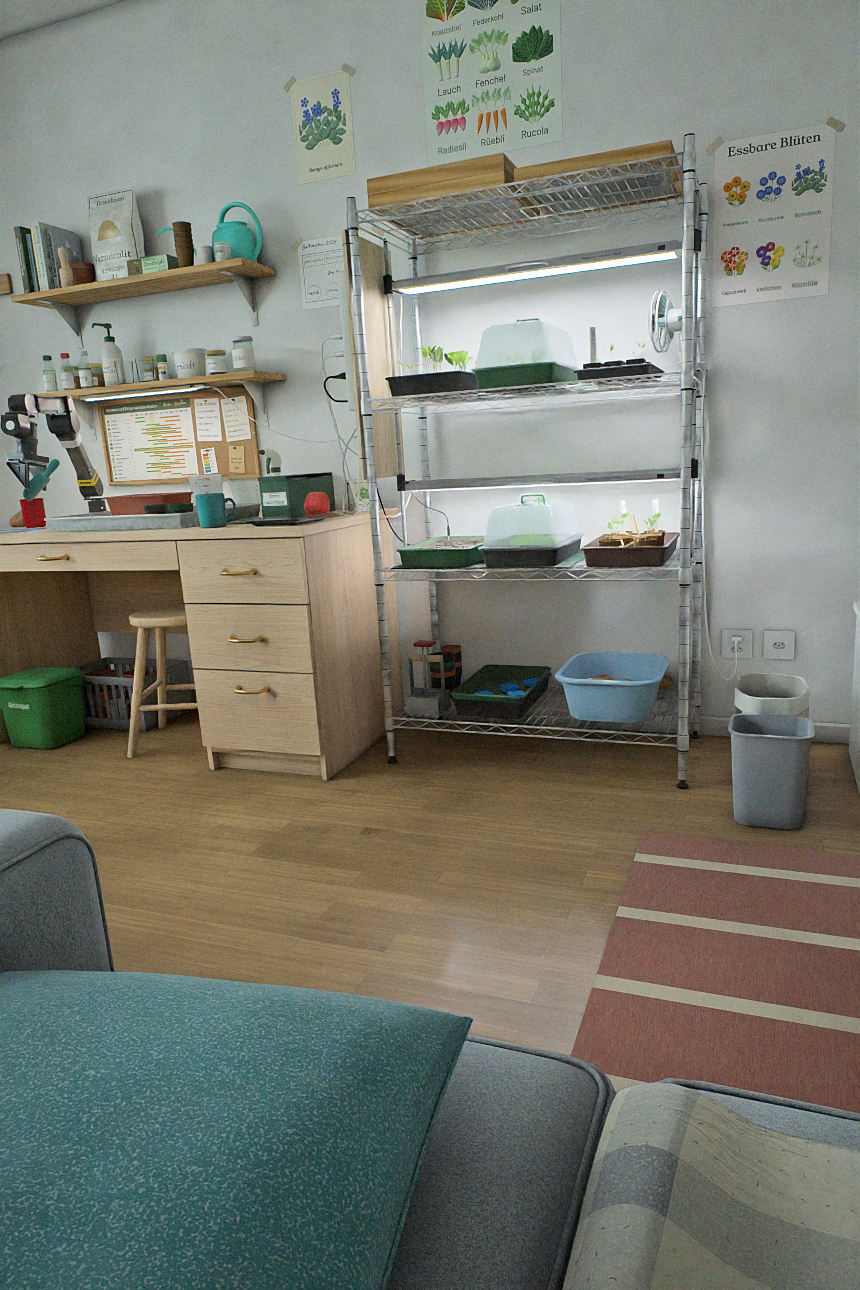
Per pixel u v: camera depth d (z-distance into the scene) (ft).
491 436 8.900
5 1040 1.817
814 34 7.094
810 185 7.355
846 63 7.063
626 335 8.186
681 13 7.399
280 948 5.379
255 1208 1.421
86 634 11.105
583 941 5.259
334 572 8.161
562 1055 2.344
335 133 8.732
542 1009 4.644
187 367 9.401
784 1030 4.344
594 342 7.351
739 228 7.626
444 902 5.815
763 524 8.146
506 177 6.973
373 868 6.358
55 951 2.551
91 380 10.017
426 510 9.188
